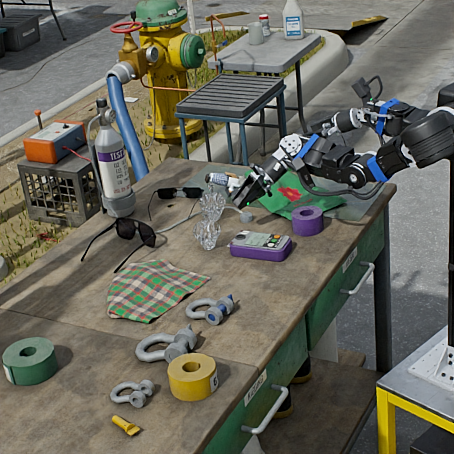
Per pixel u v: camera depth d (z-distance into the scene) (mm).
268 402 1897
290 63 4182
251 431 1779
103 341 1928
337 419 2553
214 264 2168
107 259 2245
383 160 1996
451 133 1889
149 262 2185
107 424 1685
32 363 1799
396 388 2296
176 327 1946
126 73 4292
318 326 2100
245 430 1786
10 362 1810
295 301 1988
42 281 2182
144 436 1644
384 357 2693
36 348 1846
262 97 3913
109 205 2415
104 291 2110
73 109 5393
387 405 2335
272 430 2540
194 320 1963
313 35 4456
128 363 1848
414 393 2271
